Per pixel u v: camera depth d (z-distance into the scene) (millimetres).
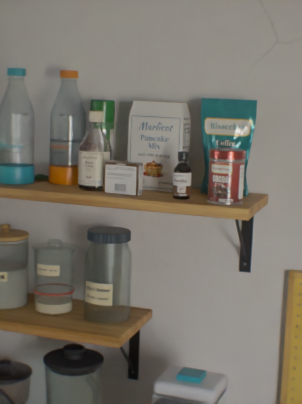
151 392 1953
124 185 1687
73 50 1892
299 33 1717
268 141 1772
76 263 1969
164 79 1829
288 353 1800
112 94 1876
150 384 1951
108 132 1806
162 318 1916
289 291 1778
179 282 1888
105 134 1803
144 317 1858
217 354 1883
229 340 1868
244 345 1858
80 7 1871
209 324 1879
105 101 1791
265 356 1845
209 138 1727
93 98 1893
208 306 1873
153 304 1918
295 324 1789
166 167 1754
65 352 1801
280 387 1844
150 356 1940
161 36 1817
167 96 1833
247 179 1800
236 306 1851
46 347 2031
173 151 1743
